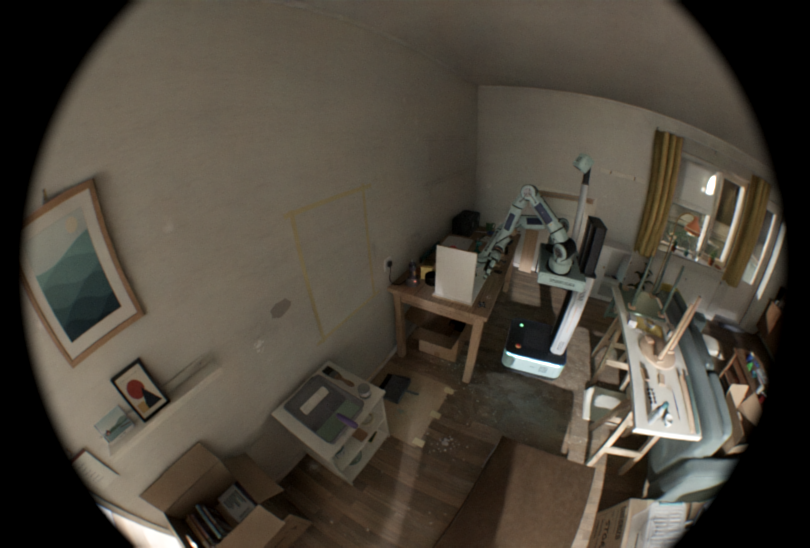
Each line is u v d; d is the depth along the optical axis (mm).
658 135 1646
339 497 1157
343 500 1141
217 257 776
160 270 584
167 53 357
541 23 785
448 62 1766
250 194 837
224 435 857
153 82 370
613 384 1672
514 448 1056
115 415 395
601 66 1095
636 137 1931
